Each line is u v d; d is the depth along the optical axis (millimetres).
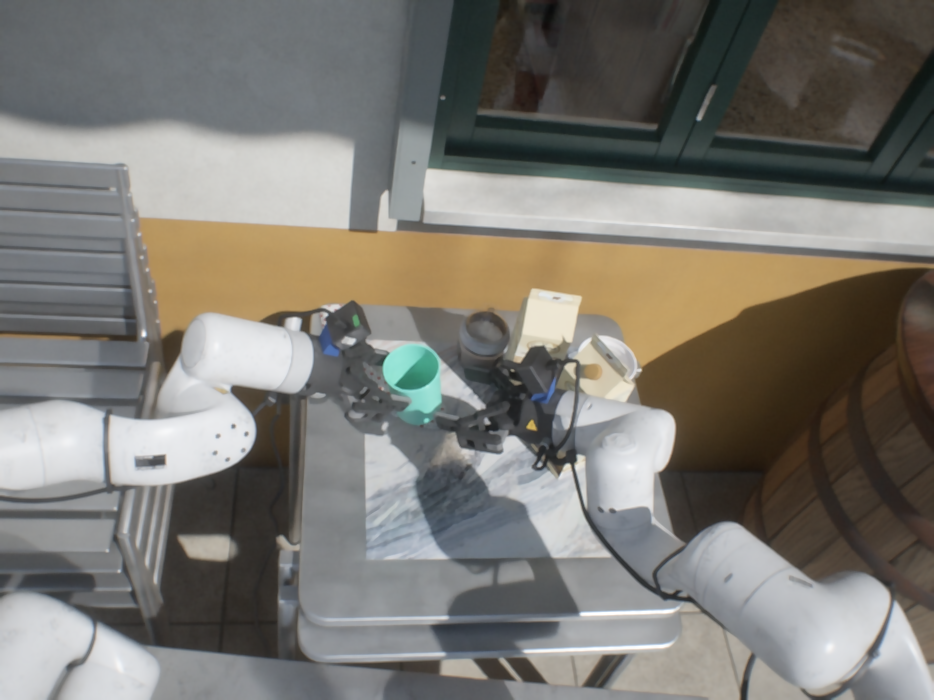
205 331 852
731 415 2026
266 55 1142
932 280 1463
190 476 829
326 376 947
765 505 1781
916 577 1432
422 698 1177
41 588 1257
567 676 1836
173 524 1914
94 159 1259
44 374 1294
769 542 1743
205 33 1107
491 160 1393
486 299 1600
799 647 665
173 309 1550
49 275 1330
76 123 1204
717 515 2168
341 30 1121
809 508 1603
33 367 1400
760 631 694
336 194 1356
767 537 1753
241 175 1308
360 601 1078
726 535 757
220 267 1470
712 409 1996
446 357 1358
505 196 1384
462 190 1377
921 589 1436
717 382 1901
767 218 1463
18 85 1144
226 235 1409
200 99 1190
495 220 1363
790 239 1456
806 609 679
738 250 1544
